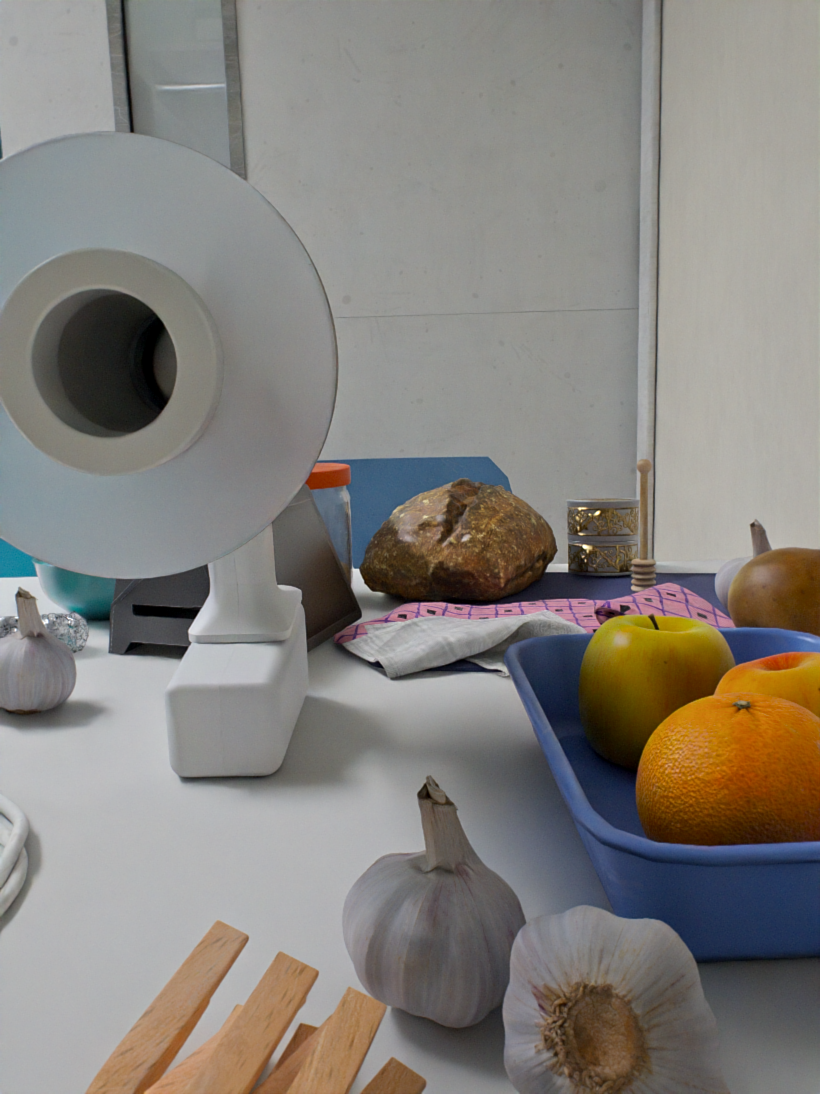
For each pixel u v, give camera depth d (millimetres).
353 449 1590
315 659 682
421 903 290
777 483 978
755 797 325
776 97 954
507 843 413
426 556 806
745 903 311
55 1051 294
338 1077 244
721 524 1168
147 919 364
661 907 314
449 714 567
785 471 955
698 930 315
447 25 1473
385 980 288
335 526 1306
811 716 348
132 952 343
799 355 912
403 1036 296
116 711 589
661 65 1399
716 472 1183
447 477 1310
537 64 1481
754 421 1042
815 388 877
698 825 333
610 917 256
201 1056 262
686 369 1307
